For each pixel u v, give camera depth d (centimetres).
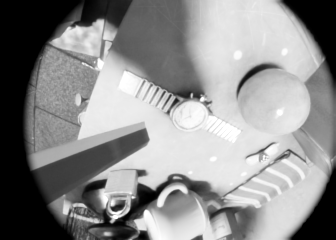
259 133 18.1
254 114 10.0
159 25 9.9
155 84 12.7
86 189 20.1
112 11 57.8
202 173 22.3
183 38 10.6
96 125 14.6
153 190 23.9
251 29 10.6
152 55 11.1
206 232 42.4
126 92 12.6
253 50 11.7
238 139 18.4
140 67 11.6
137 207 21.5
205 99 13.2
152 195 23.8
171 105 14.2
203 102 13.6
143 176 21.0
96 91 12.4
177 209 18.7
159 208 18.4
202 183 24.2
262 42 11.3
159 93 13.1
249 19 10.1
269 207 31.1
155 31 10.1
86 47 67.2
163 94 13.3
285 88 8.5
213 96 14.1
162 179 22.1
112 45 10.3
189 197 21.0
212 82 13.1
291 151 21.9
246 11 9.7
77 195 23.1
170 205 19.1
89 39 65.2
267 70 10.2
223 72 12.7
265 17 10.0
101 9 57.8
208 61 11.9
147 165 19.5
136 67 11.6
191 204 19.9
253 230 31.4
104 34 63.3
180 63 11.8
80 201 24.6
